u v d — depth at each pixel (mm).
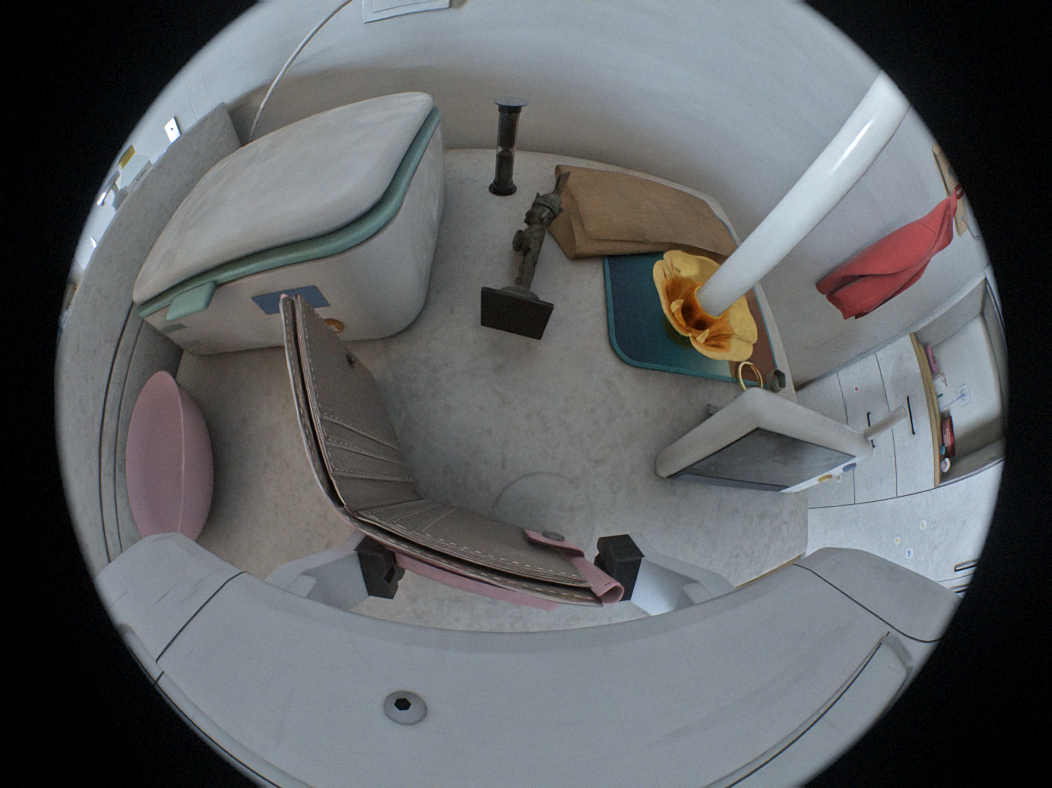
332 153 90
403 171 107
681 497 168
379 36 101
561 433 171
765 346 215
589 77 178
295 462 143
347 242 93
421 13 87
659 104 197
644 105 202
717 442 116
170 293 72
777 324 618
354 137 95
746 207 311
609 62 156
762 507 172
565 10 98
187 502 78
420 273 155
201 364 145
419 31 109
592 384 182
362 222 94
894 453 502
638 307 203
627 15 94
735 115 178
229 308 103
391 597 70
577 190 209
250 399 148
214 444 132
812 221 77
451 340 179
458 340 180
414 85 174
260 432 143
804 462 116
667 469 153
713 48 102
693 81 154
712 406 183
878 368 611
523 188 234
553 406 175
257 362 156
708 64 126
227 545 113
